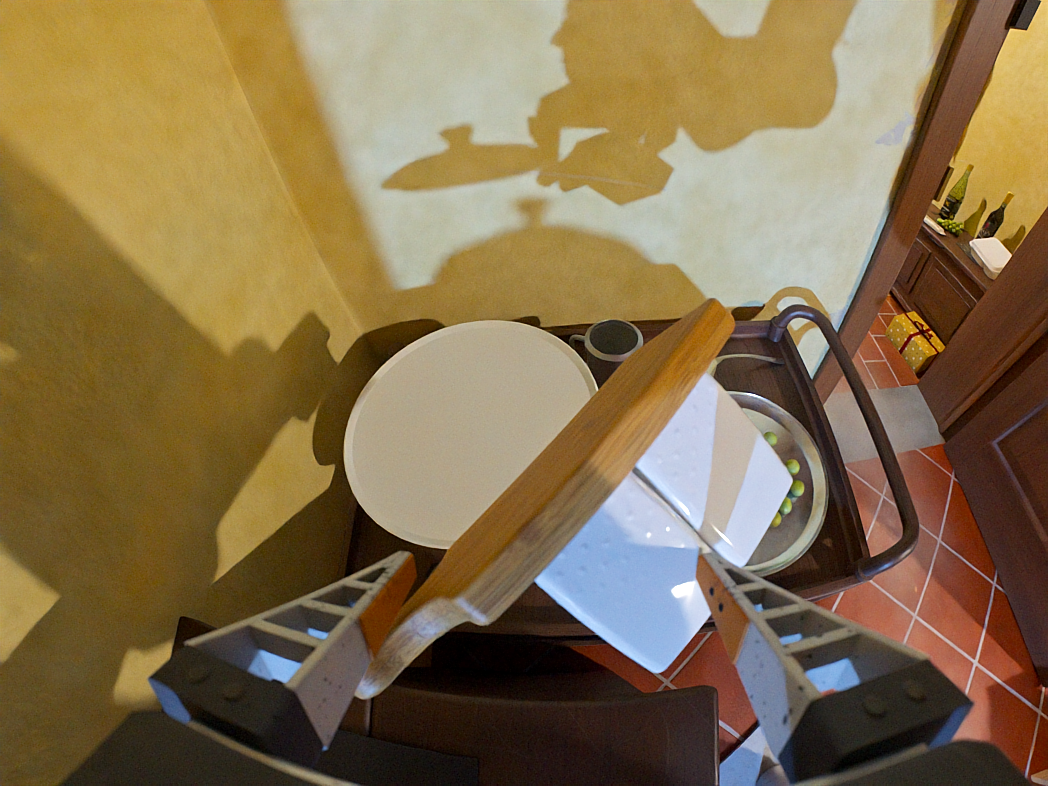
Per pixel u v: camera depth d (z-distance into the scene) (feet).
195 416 0.991
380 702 0.630
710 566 0.332
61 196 0.468
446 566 0.401
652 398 0.339
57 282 0.496
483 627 1.198
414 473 1.261
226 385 1.148
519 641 2.748
